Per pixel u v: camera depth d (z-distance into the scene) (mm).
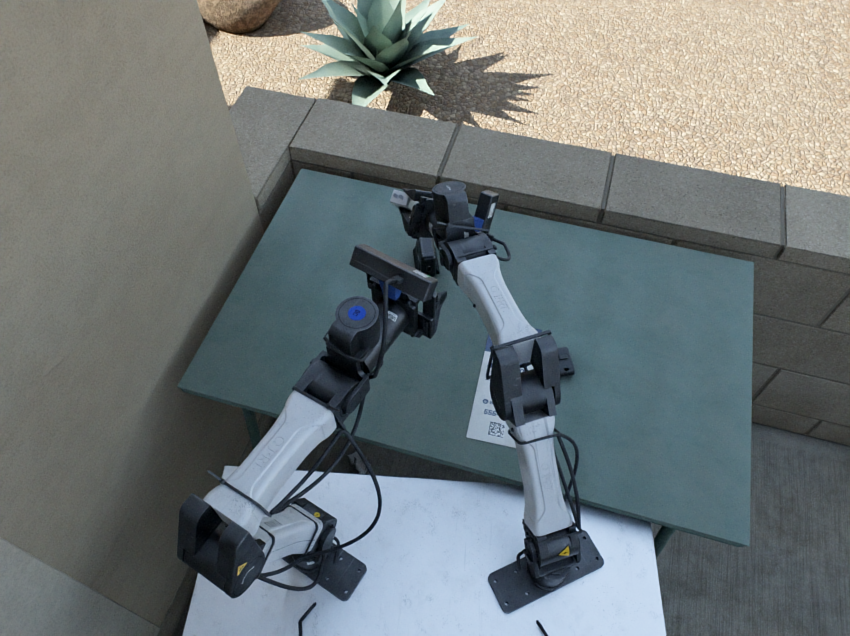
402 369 1337
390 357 1353
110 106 1019
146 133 1119
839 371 1759
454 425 1266
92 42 952
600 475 1207
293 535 969
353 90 2806
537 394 970
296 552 1011
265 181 1604
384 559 1168
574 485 1010
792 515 1890
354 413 1282
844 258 1455
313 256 1507
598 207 1545
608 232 1540
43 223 942
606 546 1178
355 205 1596
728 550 1836
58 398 1062
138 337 1238
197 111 1251
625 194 1568
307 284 1461
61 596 1190
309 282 1464
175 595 1668
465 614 1116
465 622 1109
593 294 1439
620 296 1436
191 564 820
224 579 799
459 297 1438
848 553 1830
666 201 1554
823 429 1988
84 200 1012
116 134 1047
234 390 1313
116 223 1098
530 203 1590
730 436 1249
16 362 956
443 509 1217
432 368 1338
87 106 972
